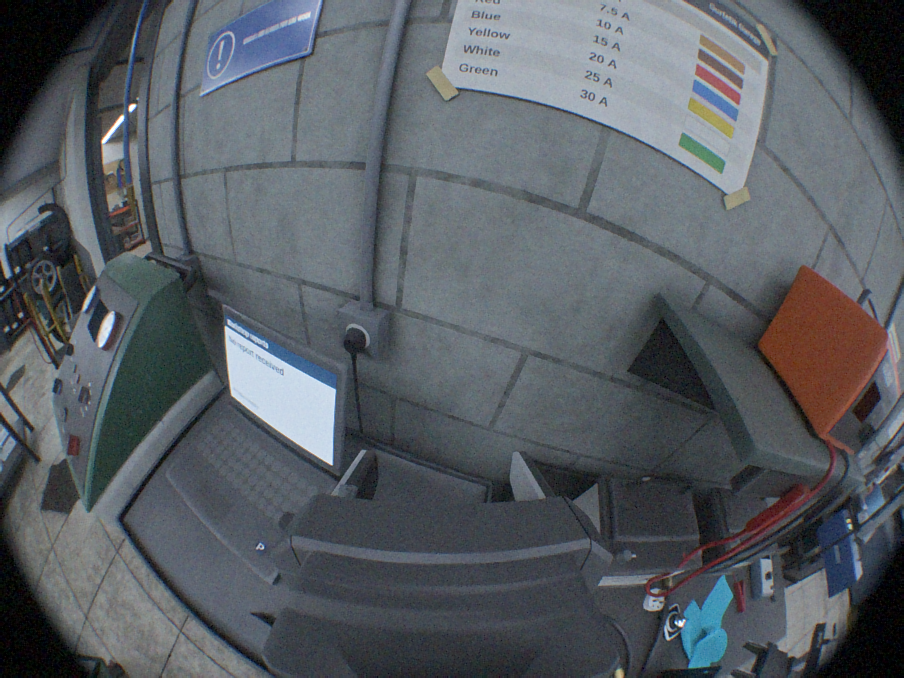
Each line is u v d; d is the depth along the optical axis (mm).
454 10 165
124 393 259
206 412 421
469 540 67
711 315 299
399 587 52
